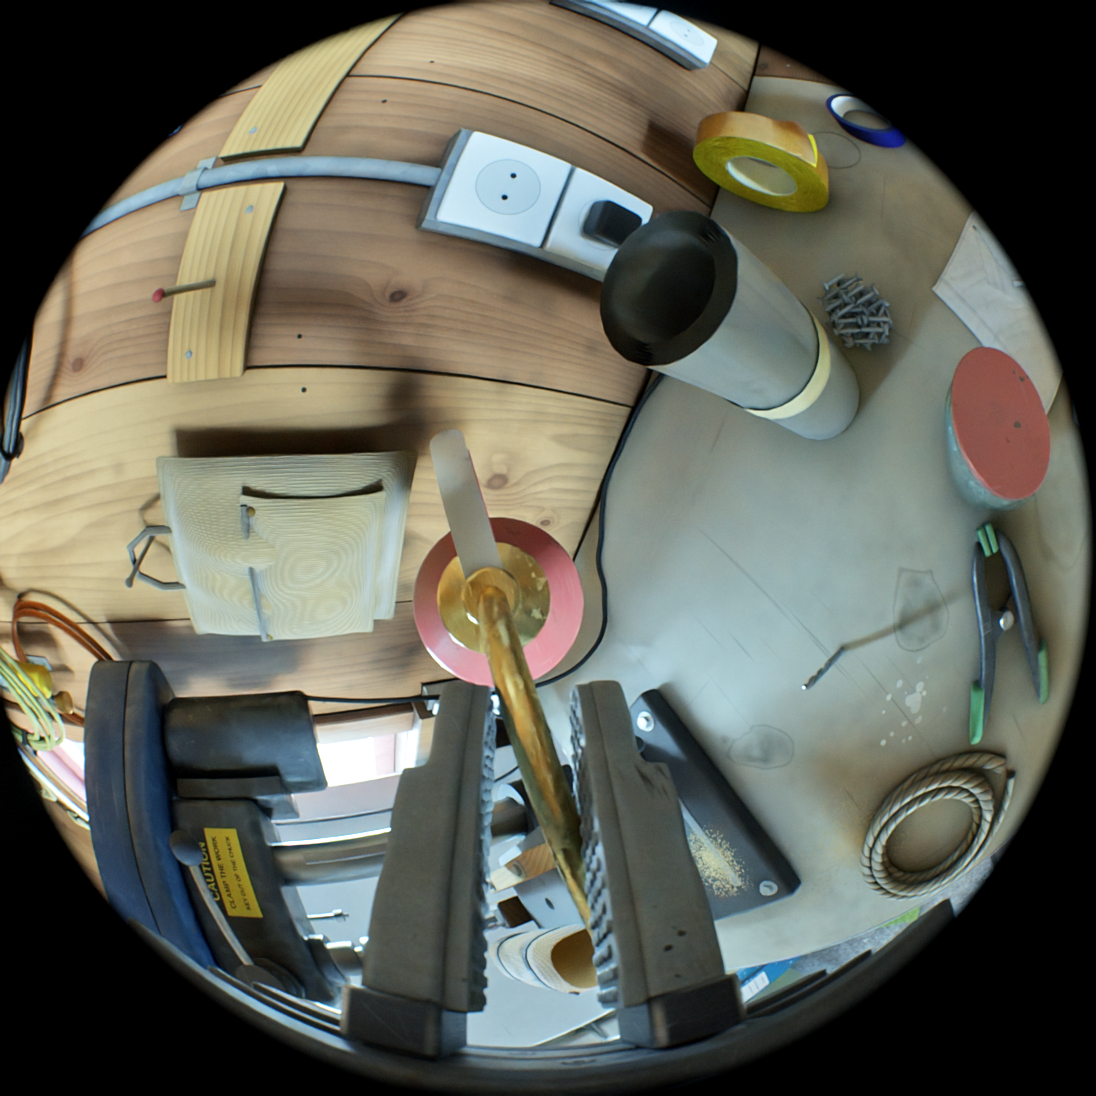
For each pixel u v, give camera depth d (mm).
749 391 178
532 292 303
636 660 463
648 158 234
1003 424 67
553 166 195
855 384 215
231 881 155
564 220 233
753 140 131
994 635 119
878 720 215
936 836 122
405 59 86
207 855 161
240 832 199
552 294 312
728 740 349
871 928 127
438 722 74
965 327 113
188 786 206
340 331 253
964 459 99
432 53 88
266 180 131
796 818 266
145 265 111
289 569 253
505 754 705
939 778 137
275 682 438
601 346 370
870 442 223
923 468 185
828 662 230
